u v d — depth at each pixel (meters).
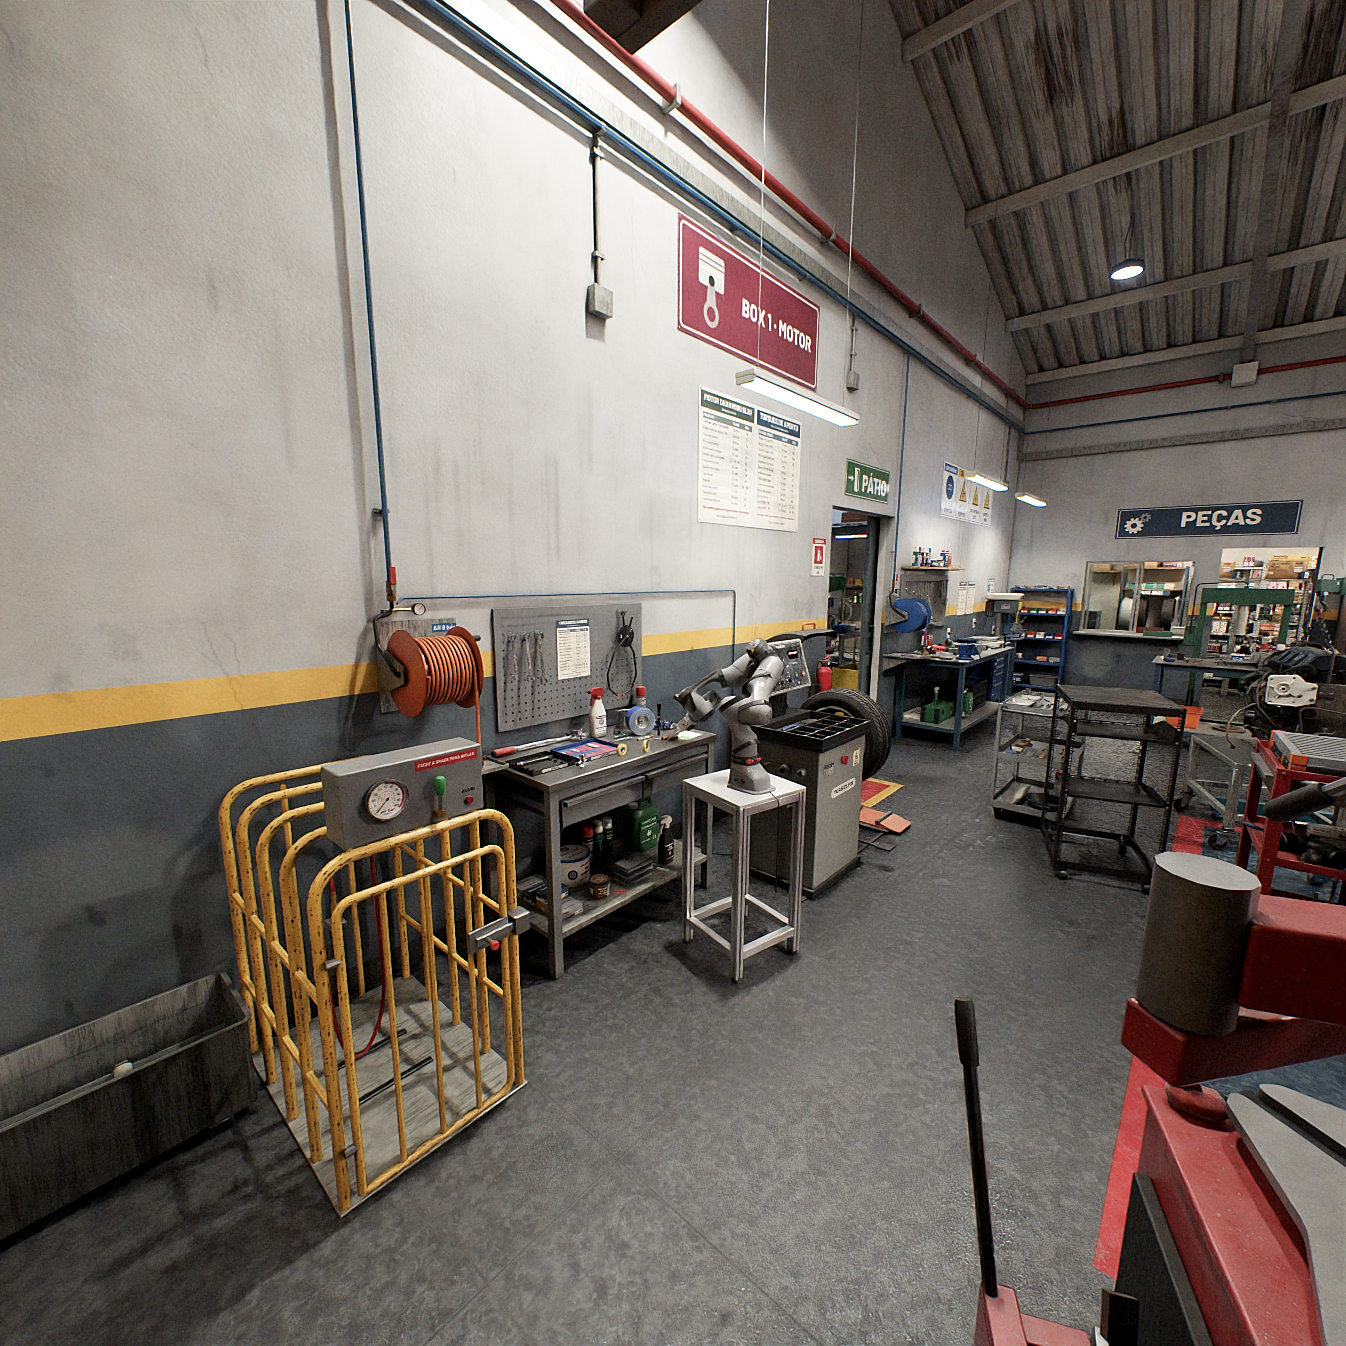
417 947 2.724
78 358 1.730
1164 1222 1.174
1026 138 5.671
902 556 6.274
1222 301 7.024
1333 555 7.139
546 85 2.635
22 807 1.751
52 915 1.824
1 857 1.731
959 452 7.172
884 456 5.687
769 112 3.868
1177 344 7.726
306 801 2.312
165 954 2.041
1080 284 7.108
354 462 2.299
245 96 1.936
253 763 2.167
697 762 3.206
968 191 6.240
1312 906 0.472
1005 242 6.749
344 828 1.557
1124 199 5.999
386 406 2.361
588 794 2.637
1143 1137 1.314
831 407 3.684
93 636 1.820
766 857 3.476
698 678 4.001
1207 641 7.970
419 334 2.422
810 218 4.191
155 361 1.851
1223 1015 0.464
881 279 5.050
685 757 3.127
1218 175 5.601
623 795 2.817
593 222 2.973
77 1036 1.873
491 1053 2.213
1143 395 8.089
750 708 2.595
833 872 3.463
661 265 3.337
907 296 5.435
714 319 3.702
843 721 3.551
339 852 2.424
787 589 4.691
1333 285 6.475
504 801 2.980
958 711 6.106
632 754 2.898
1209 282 6.588
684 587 3.791
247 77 1.935
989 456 8.037
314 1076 1.736
